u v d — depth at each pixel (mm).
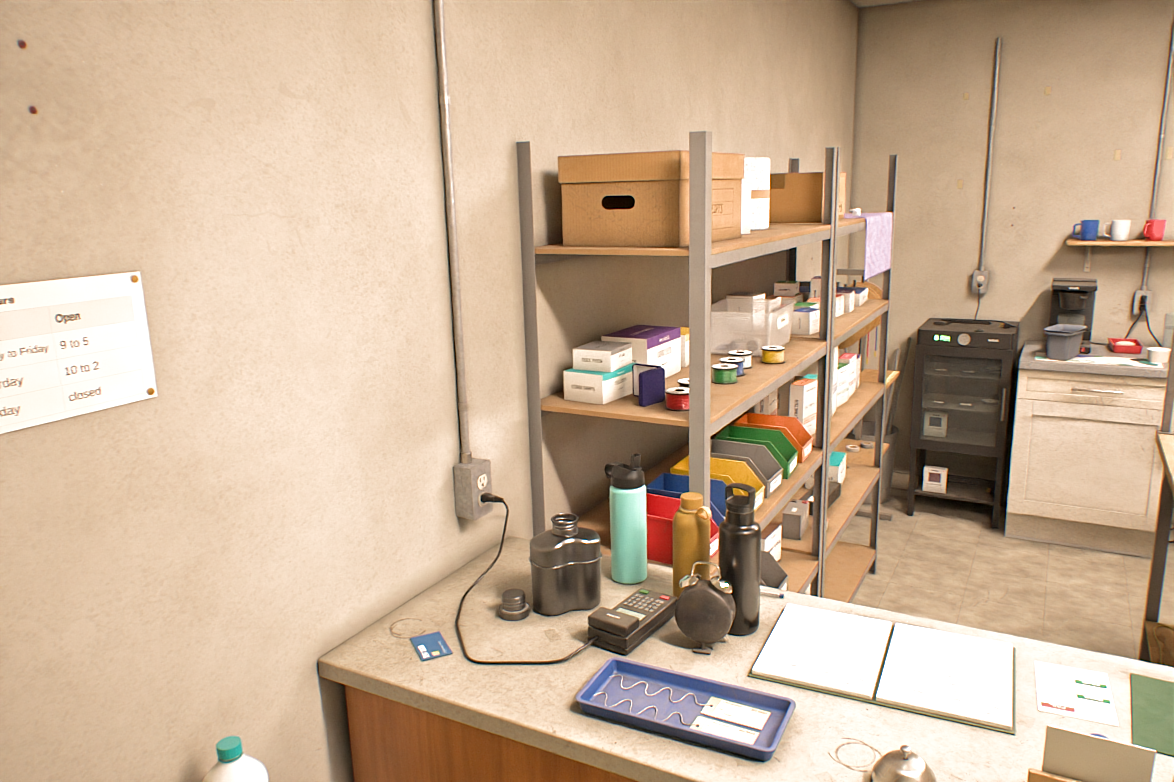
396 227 1579
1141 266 4213
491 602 1680
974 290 4547
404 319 1620
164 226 1175
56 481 1076
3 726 1045
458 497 1800
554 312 2097
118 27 1095
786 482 2519
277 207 1339
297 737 1472
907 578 3858
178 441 1222
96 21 1070
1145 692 1327
